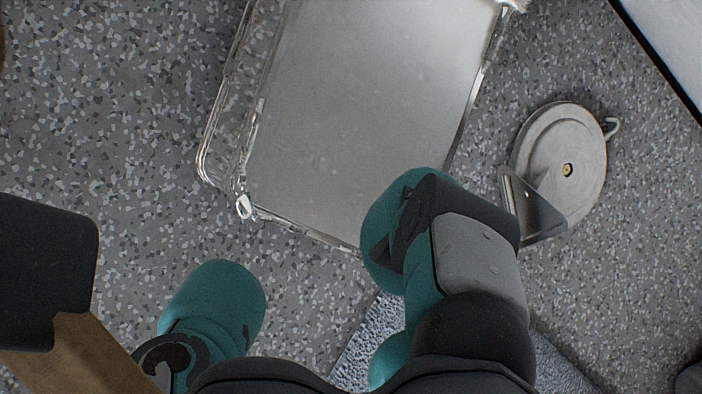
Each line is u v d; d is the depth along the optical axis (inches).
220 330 8.44
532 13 18.52
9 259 3.86
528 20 18.50
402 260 7.01
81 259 4.30
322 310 17.51
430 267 6.28
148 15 14.84
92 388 4.29
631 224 21.03
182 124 15.47
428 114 14.24
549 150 18.81
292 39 12.90
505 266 6.37
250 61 13.92
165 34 15.03
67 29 14.29
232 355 8.44
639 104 20.42
